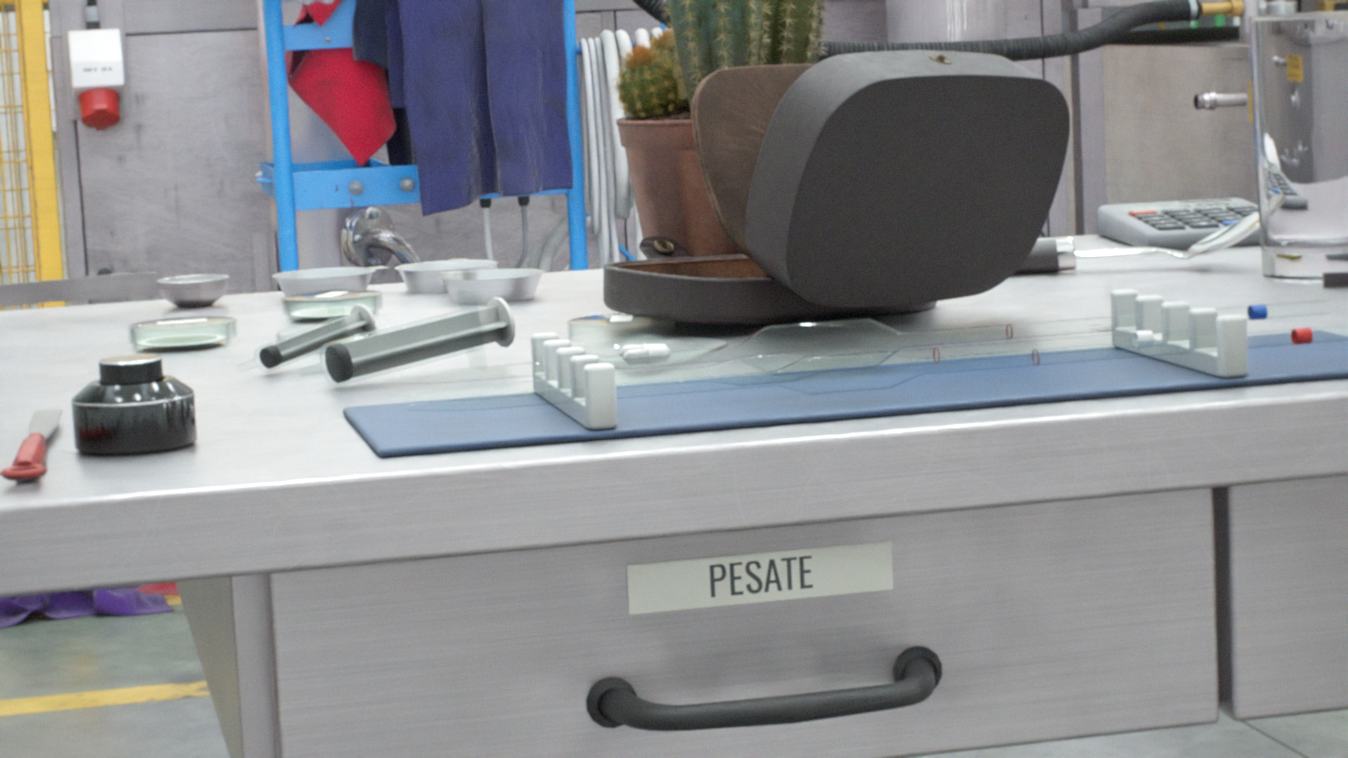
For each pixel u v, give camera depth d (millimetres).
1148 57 5949
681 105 1661
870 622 1186
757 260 1446
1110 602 1209
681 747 1174
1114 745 3883
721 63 1621
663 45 1688
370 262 4994
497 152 4581
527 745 1160
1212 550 1217
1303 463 1189
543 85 4602
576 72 4809
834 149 1402
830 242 1430
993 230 1498
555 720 1161
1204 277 1651
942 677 1196
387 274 5453
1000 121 1464
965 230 1485
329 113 4740
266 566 1098
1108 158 6209
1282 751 3813
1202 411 1176
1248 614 1224
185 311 1739
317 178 4739
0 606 5039
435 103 4566
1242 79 5505
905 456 1150
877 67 1416
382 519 1105
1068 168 6449
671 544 1163
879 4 5626
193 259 5369
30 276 8850
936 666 1190
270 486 1095
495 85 4570
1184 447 1176
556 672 1159
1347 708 1240
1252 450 1183
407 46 4546
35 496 1089
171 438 1182
